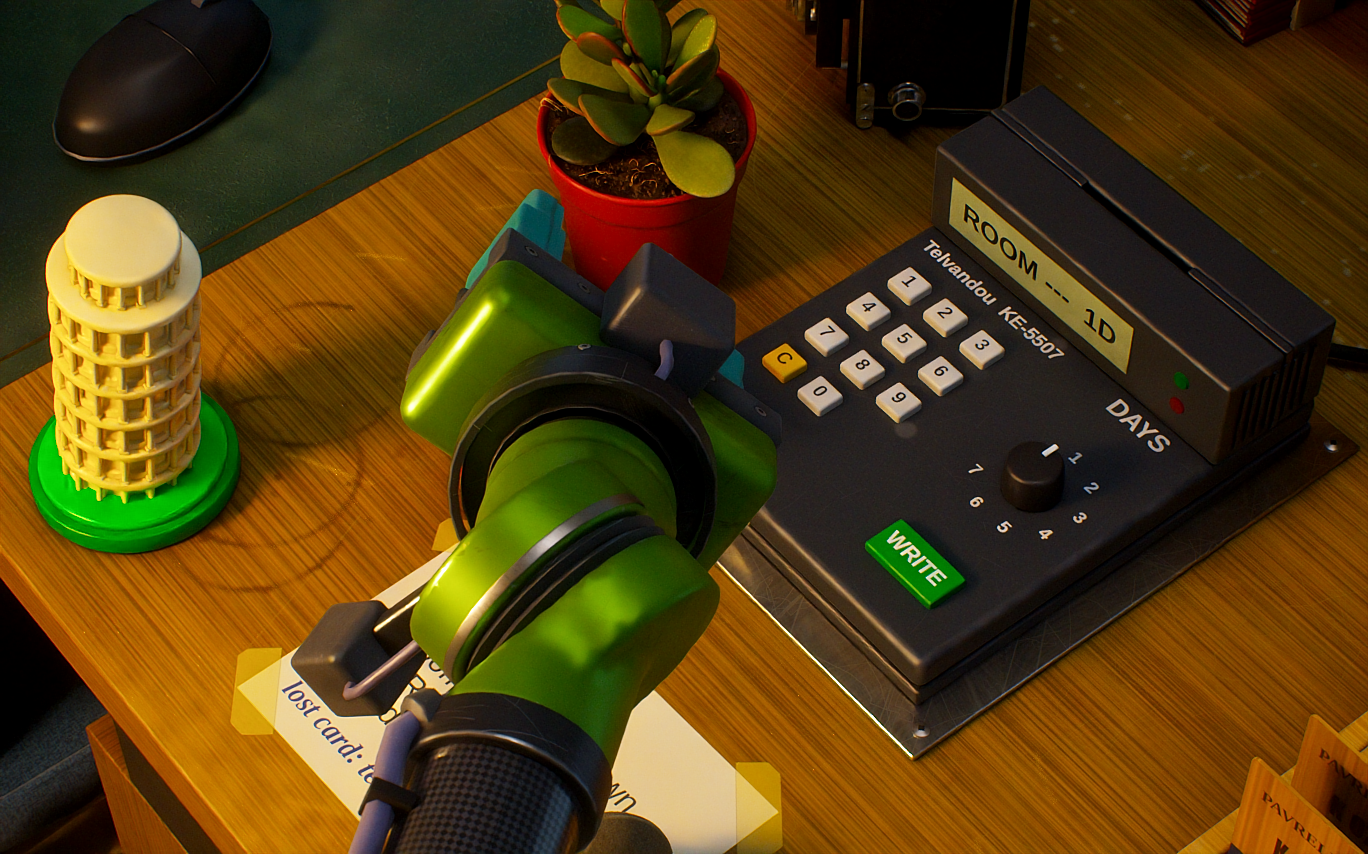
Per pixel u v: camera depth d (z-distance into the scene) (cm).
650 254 80.3
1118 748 105.2
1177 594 109.4
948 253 116.5
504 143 124.5
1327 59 127.2
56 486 111.4
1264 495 111.9
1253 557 110.4
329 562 110.7
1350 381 115.8
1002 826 103.2
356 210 122.1
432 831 63.5
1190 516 110.9
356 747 105.4
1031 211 111.8
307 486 113.0
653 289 78.3
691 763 104.8
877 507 108.5
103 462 109.2
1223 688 106.7
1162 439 110.4
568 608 67.2
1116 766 104.7
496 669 66.3
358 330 118.0
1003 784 104.3
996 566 106.8
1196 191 122.3
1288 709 106.1
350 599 109.6
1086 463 109.7
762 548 109.9
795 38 128.3
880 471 109.6
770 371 112.7
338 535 111.5
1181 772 104.5
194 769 105.0
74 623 109.1
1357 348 115.5
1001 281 115.2
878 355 113.2
